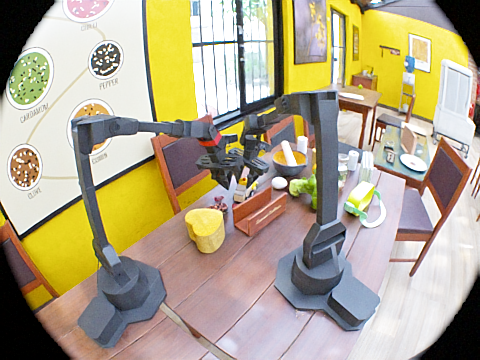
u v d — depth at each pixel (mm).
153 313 451
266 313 470
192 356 368
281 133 1562
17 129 543
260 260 611
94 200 369
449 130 2651
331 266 480
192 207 815
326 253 472
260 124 610
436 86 3517
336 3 2640
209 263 606
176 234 702
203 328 435
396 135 2083
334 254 463
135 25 843
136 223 1252
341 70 3735
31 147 627
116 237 1151
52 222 795
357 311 391
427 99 3827
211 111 2379
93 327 343
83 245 971
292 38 1973
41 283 626
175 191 1226
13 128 523
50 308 382
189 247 656
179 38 1094
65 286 875
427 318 853
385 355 755
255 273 574
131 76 947
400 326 889
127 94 966
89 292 477
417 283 1118
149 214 1318
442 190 982
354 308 400
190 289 531
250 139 739
